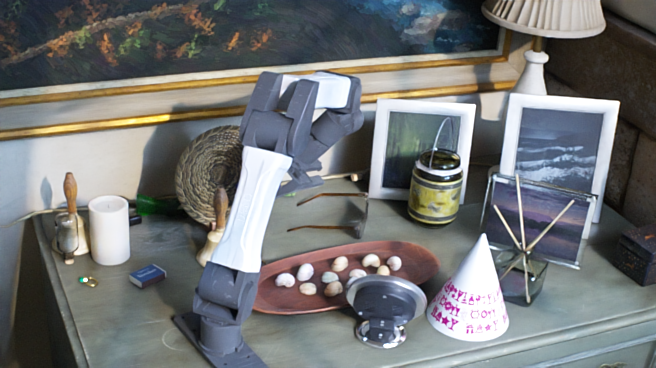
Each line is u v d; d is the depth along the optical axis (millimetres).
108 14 1747
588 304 1683
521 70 2154
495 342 1567
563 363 1671
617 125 2012
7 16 1675
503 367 1605
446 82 2090
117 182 1954
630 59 1927
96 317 1557
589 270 1786
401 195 1979
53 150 1863
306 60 1956
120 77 1820
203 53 1861
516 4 1819
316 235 1840
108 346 1491
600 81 2028
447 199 1843
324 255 1752
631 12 1872
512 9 1823
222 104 1907
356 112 1762
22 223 1917
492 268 1562
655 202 1927
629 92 1945
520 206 1672
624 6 1889
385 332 1552
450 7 2021
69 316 1558
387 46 2012
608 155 1906
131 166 1948
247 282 1448
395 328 1565
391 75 2038
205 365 1467
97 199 1686
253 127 1454
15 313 2017
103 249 1680
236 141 1827
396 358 1514
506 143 1901
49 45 1733
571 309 1666
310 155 1716
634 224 2003
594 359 1702
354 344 1540
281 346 1523
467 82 2108
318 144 1702
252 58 1907
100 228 1658
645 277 1732
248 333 1548
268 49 1910
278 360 1491
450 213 1867
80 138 1873
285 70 1940
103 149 1904
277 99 1495
